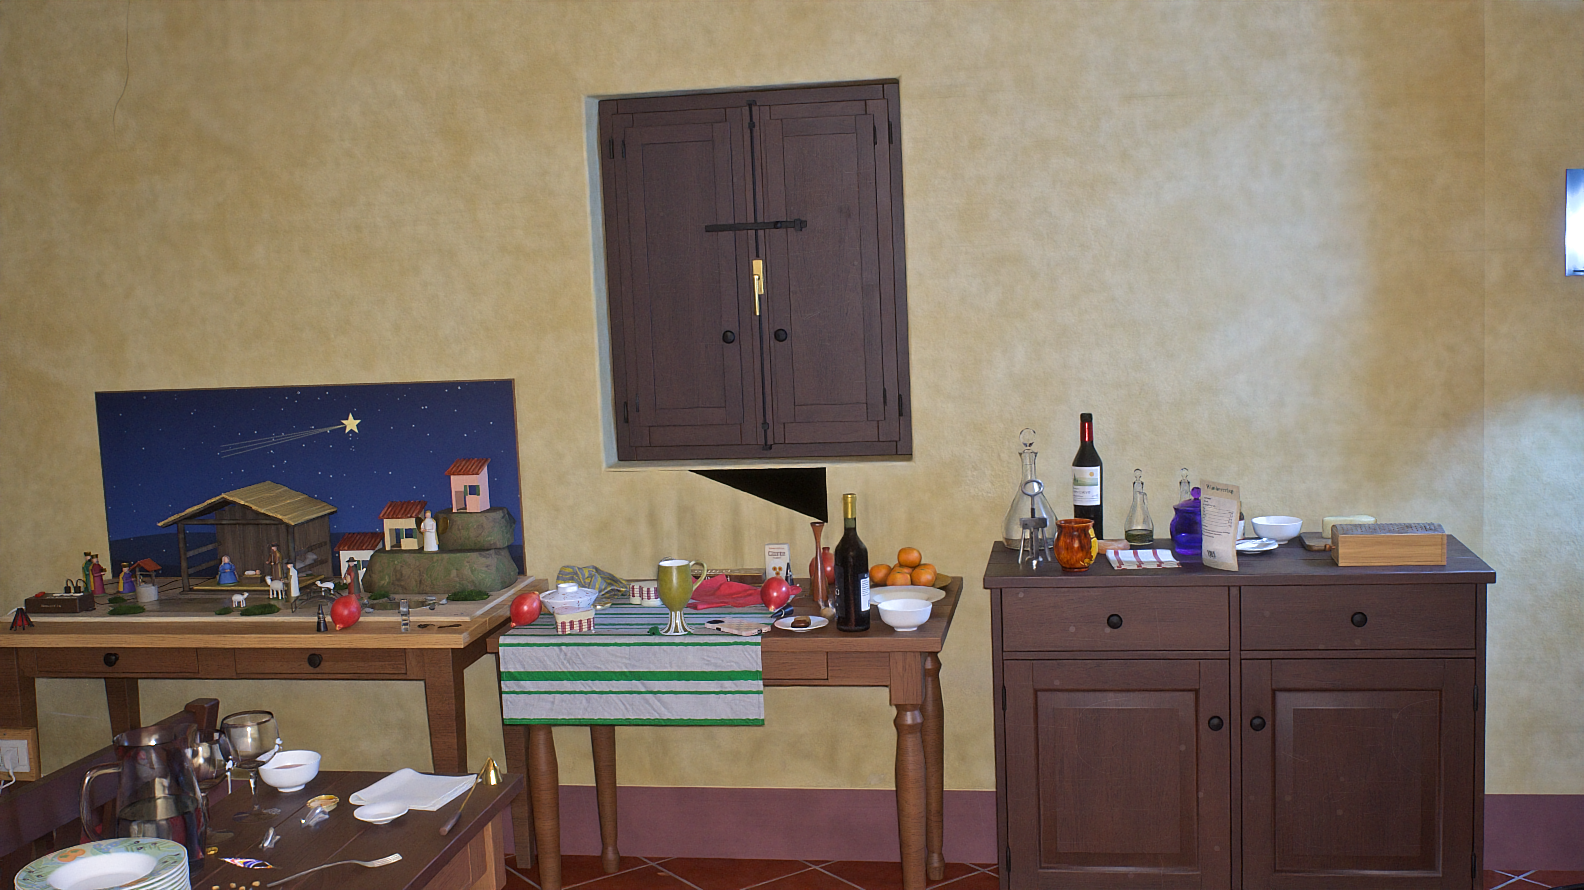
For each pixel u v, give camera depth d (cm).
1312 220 400.2
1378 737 368.6
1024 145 409.1
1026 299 413.7
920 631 365.6
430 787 263.9
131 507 457.2
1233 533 369.7
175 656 401.0
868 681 369.6
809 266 431.0
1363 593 365.2
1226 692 372.8
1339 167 397.7
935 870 422.6
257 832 247.6
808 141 427.0
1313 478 407.7
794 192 429.2
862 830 437.8
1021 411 417.4
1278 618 368.9
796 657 371.6
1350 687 368.2
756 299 428.7
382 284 440.6
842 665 370.1
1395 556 368.2
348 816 253.3
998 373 417.1
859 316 430.5
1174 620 372.7
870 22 411.5
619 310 443.4
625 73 423.0
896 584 402.7
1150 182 405.3
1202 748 375.2
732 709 368.3
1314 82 396.2
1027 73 406.8
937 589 392.1
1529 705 406.0
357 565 438.5
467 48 428.9
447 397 438.2
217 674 399.8
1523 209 392.0
